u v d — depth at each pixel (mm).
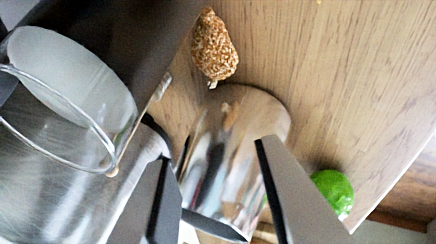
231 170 261
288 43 254
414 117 269
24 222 311
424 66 226
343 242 53
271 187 75
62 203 325
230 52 260
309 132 332
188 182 260
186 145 290
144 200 79
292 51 259
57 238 308
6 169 339
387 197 2170
